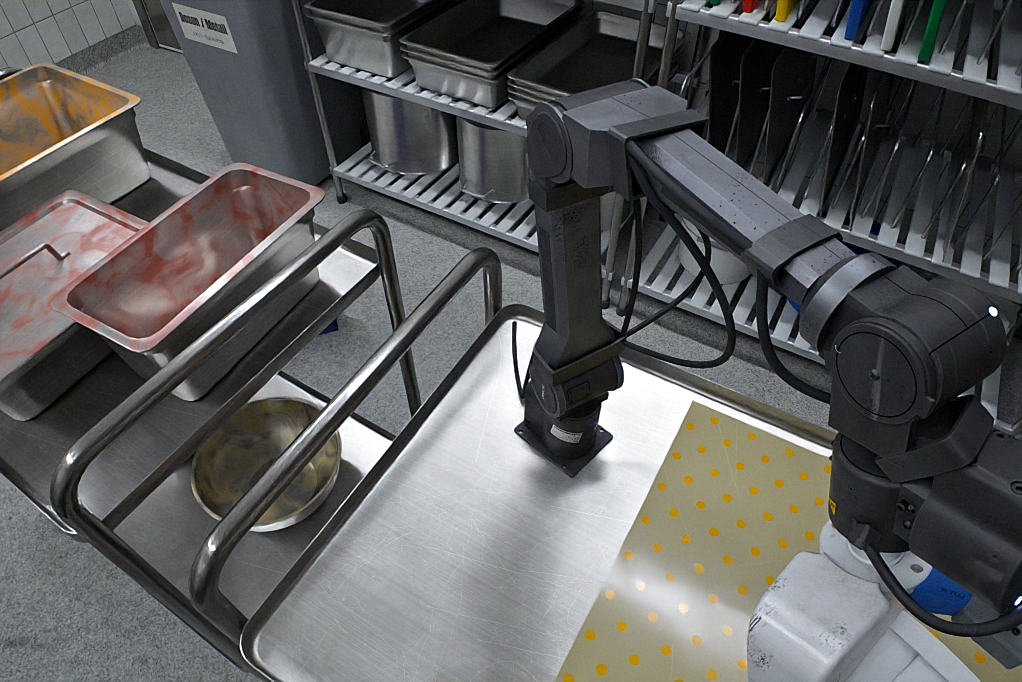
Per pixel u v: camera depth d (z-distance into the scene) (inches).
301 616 25.14
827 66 60.81
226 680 52.73
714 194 14.16
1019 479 10.22
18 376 29.03
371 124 86.51
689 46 75.43
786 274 12.83
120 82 122.10
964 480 10.79
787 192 60.54
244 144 92.54
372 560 26.67
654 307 81.13
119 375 33.10
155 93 118.73
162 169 45.47
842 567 14.38
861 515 13.05
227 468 53.22
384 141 86.63
